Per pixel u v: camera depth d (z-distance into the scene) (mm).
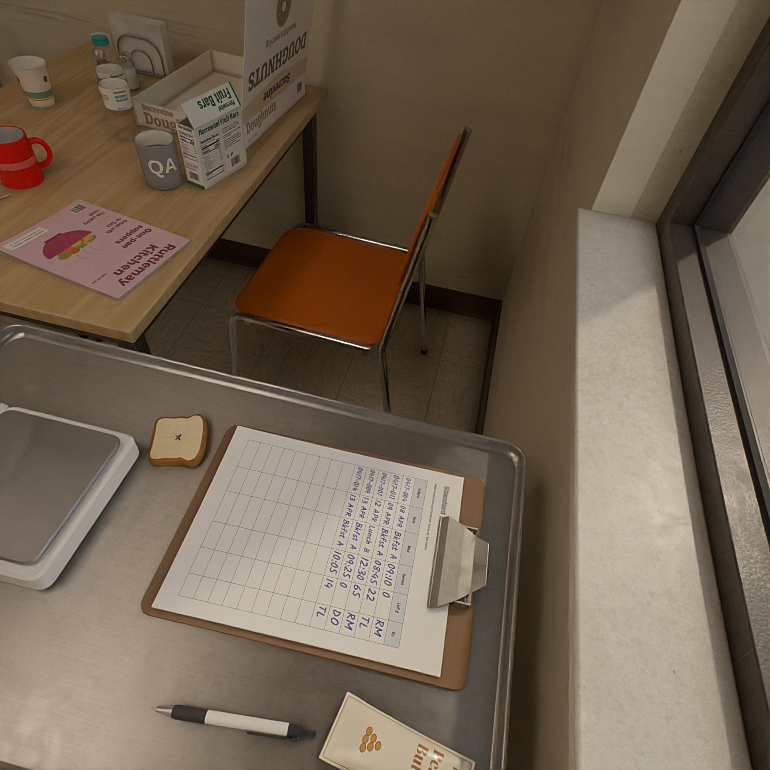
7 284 958
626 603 451
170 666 492
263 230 2082
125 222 1098
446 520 596
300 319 1420
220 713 465
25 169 1125
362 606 534
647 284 741
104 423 653
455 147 1264
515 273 1817
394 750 449
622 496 517
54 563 518
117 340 978
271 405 693
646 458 549
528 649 628
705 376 595
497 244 1890
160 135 1175
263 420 676
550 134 1589
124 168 1236
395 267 1599
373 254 1631
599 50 1186
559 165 1372
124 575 540
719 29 665
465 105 1585
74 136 1305
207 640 509
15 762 441
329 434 671
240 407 686
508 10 1399
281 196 1953
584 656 421
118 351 717
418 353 1978
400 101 1619
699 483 538
